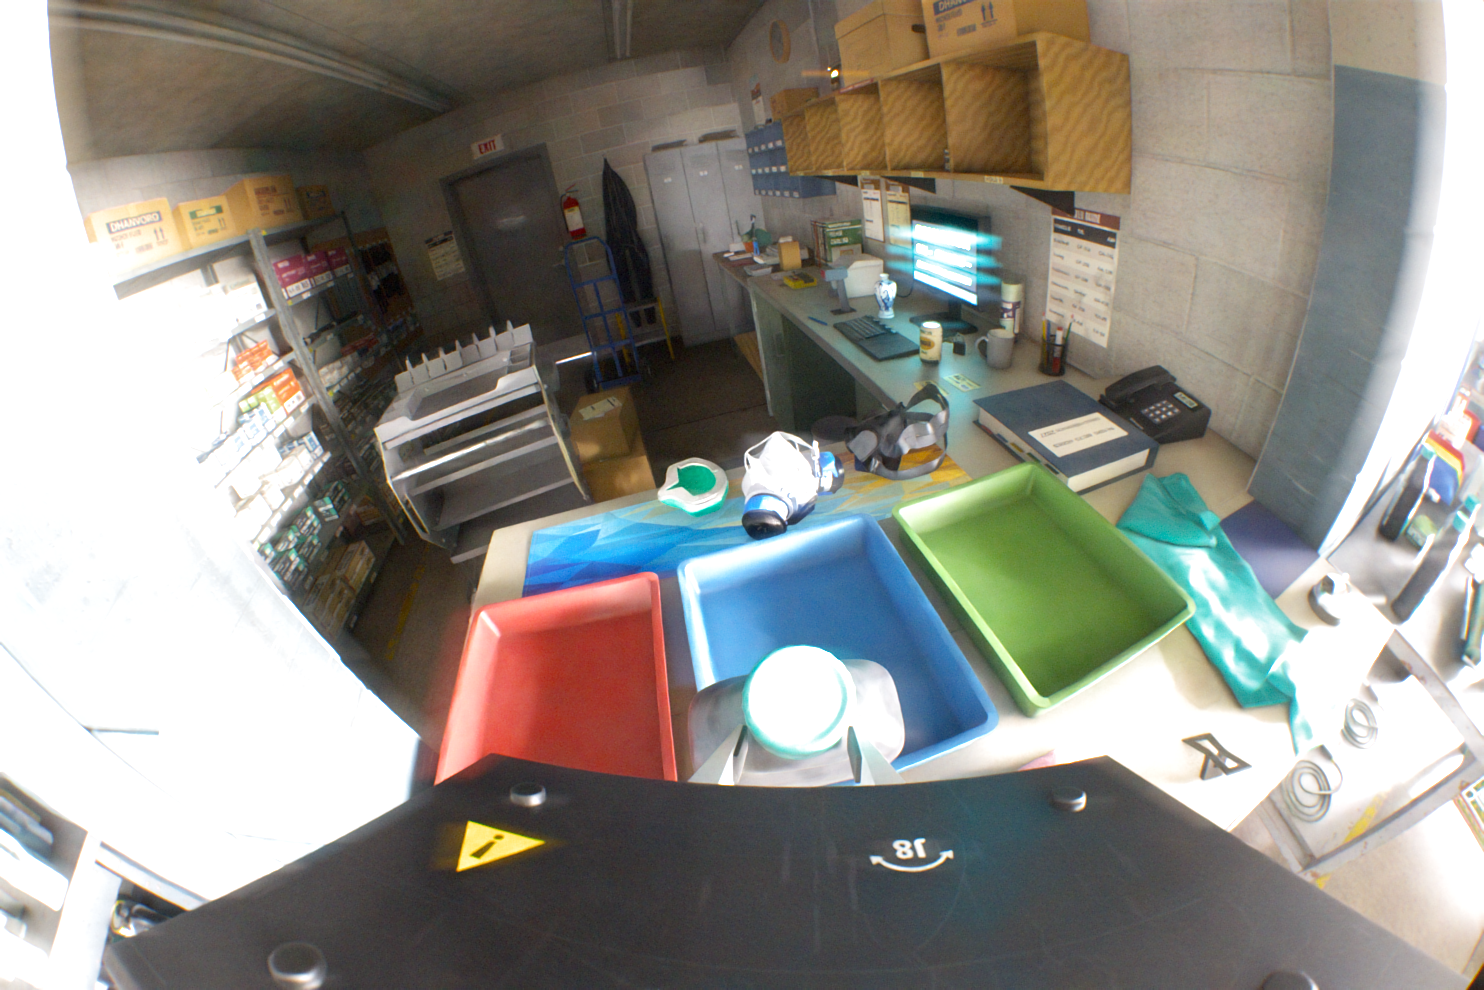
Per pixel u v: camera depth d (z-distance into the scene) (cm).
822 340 165.1
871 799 7.3
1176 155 65.2
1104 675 42.8
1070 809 5.6
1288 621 41.6
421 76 217.8
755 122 345.3
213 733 23.4
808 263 278.9
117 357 19.7
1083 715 44.9
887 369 137.3
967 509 74.9
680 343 468.9
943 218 136.8
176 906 66.4
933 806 6.7
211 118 118.5
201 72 82.6
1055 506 70.2
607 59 318.3
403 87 208.8
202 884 56.8
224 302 145.1
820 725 15.0
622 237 414.7
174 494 25.5
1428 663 26.9
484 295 431.5
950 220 133.6
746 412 328.0
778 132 255.3
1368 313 31.0
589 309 457.0
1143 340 94.9
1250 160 48.6
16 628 10.6
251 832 28.1
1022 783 6.9
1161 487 66.8
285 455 195.1
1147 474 71.2
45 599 11.6
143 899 59.9
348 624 201.6
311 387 209.3
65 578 13.6
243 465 151.1
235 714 26.4
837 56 187.0
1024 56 77.3
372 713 45.1
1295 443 50.5
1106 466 72.8
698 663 56.1
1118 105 69.5
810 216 303.6
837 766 19.0
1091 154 76.1
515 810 6.6
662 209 380.2
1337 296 35.8
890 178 157.9
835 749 17.4
